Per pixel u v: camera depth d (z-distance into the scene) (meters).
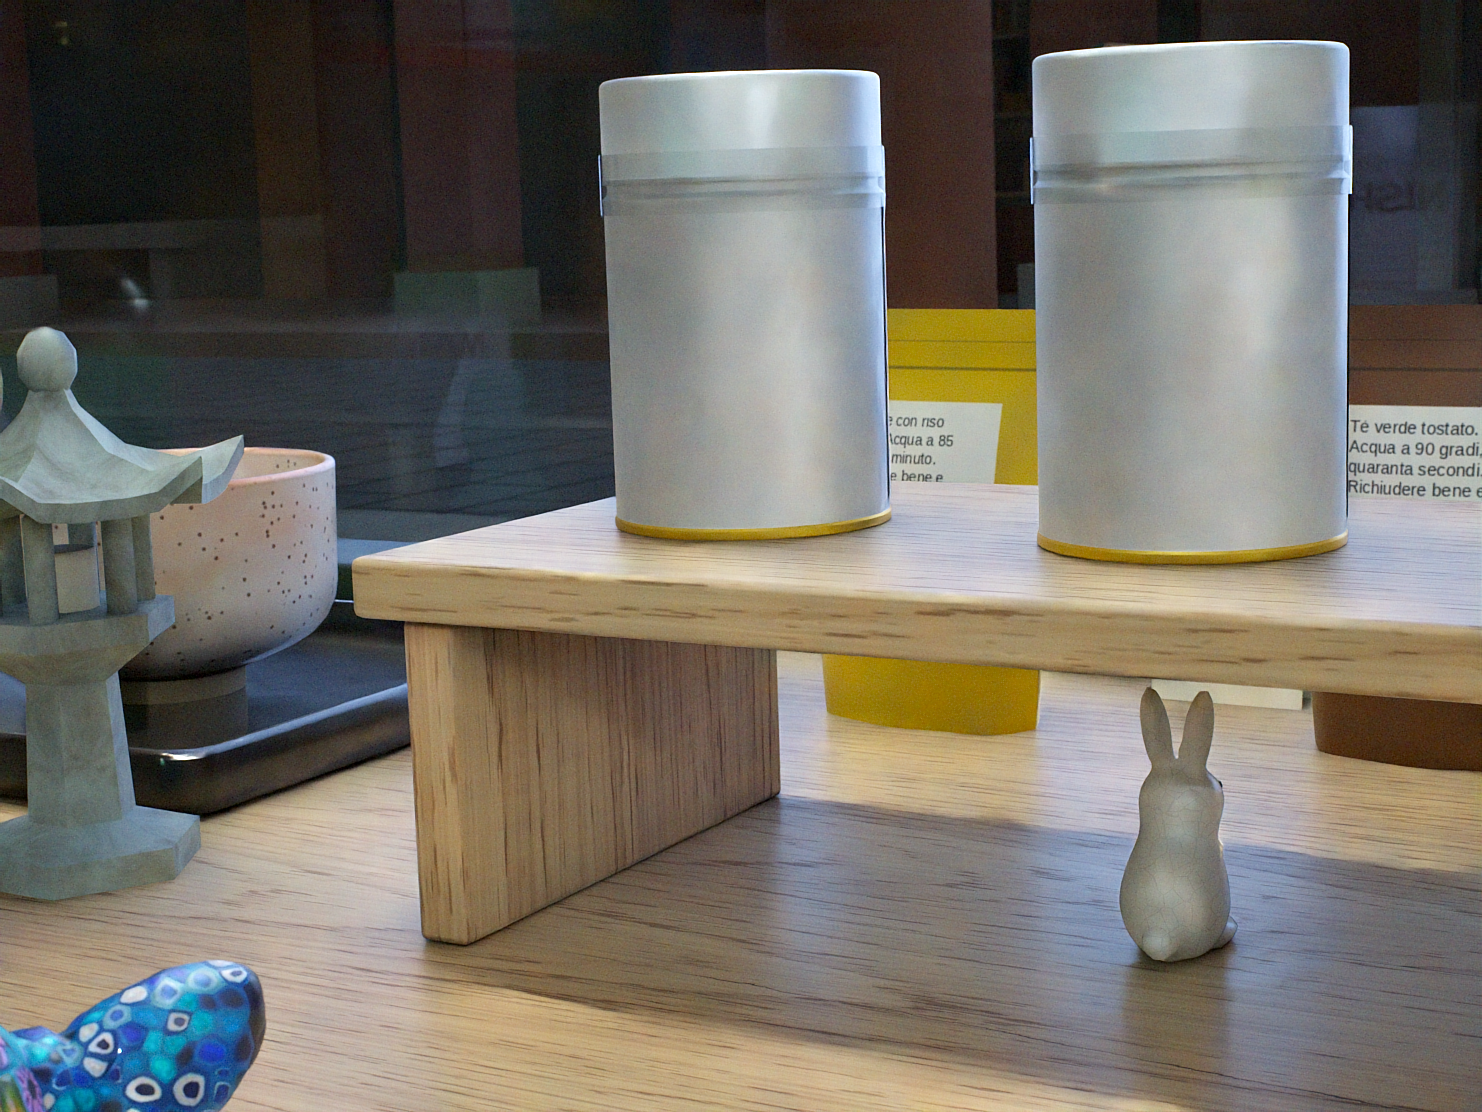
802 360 0.540
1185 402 0.485
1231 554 0.489
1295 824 0.624
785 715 0.773
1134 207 0.482
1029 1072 0.458
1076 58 0.487
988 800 0.659
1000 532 0.543
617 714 0.595
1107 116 0.483
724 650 0.639
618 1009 0.501
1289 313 0.485
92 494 0.585
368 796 0.686
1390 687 0.423
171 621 0.624
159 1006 0.310
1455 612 0.428
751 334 0.537
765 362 0.538
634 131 0.540
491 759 0.549
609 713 0.592
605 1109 0.447
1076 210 0.492
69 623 0.590
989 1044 0.473
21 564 0.621
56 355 0.597
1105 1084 0.451
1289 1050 0.465
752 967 0.525
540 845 0.568
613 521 0.583
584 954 0.538
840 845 0.619
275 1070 0.472
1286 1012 0.486
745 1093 0.452
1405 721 0.679
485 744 0.547
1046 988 0.505
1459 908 0.549
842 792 0.673
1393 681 0.423
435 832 0.544
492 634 0.547
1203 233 0.479
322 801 0.682
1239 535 0.488
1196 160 0.476
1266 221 0.480
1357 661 0.425
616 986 0.515
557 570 0.511
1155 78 0.476
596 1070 0.467
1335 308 0.495
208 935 0.561
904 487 0.628
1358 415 0.686
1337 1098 0.440
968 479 0.731
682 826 0.625
